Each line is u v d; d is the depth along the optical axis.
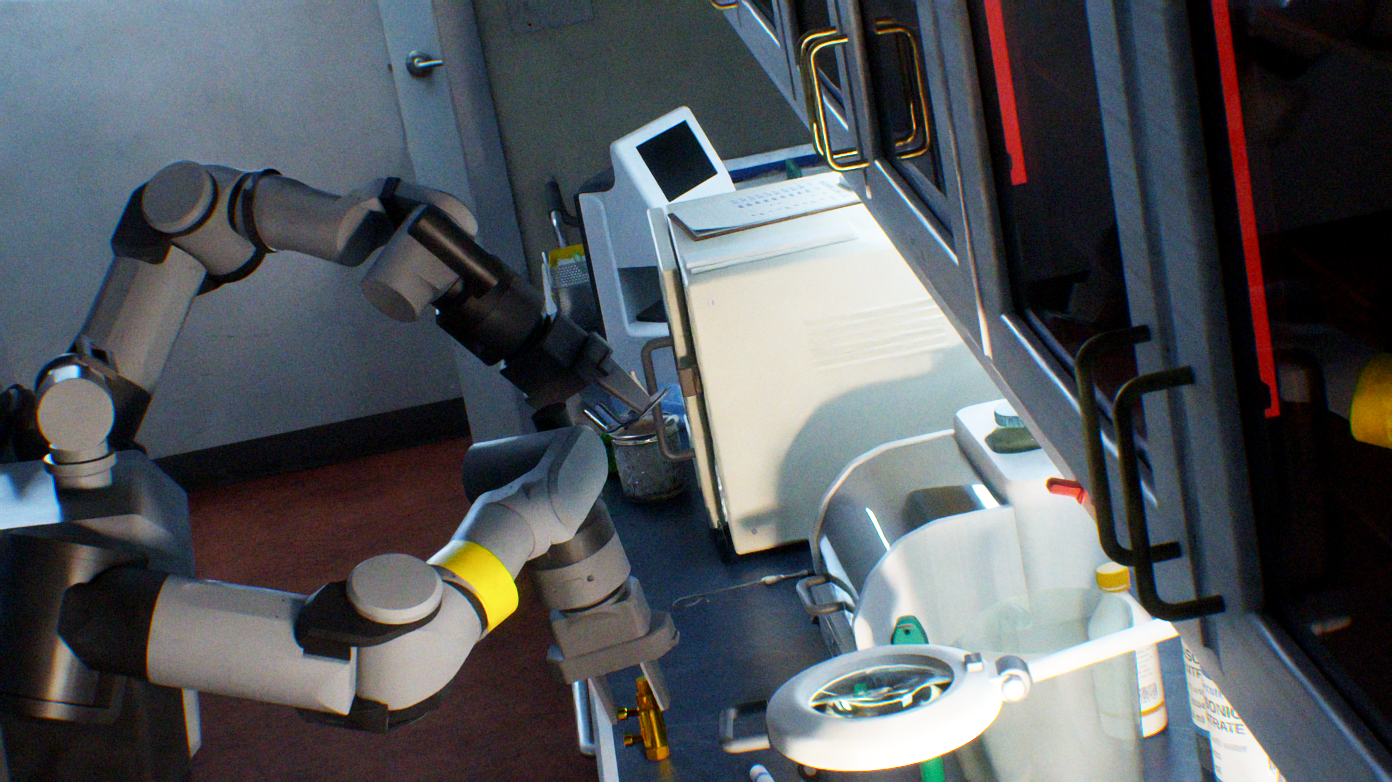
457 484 6.259
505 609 2.160
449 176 6.338
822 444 2.831
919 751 1.707
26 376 6.527
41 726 2.239
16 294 6.472
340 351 6.571
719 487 2.869
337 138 6.432
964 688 1.745
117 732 2.256
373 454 6.638
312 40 6.366
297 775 4.734
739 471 2.834
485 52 5.084
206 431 6.598
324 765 4.755
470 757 4.665
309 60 6.377
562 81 5.110
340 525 6.121
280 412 6.600
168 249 2.556
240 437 6.609
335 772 4.714
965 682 1.752
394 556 2.110
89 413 2.247
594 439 2.298
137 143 6.398
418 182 6.336
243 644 2.059
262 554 6.020
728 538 2.951
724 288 2.779
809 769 2.295
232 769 4.818
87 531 2.210
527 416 5.262
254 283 6.509
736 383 2.807
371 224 2.540
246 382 6.573
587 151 5.150
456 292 2.470
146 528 2.226
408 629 2.066
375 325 6.560
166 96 6.374
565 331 2.500
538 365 2.504
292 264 6.504
